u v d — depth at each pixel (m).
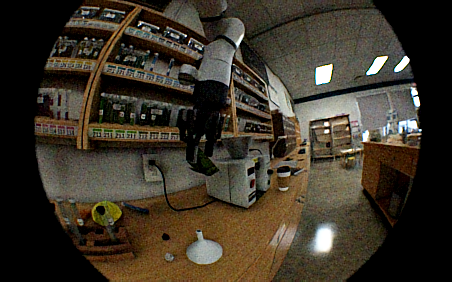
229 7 1.028
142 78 0.331
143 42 0.344
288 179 0.426
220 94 0.214
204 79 0.204
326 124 3.841
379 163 0.500
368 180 0.697
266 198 0.392
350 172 1.676
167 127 0.434
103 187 0.236
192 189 0.545
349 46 1.023
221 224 0.254
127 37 0.271
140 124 0.363
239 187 0.352
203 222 0.262
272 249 0.212
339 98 3.473
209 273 0.085
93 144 0.211
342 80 2.654
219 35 0.198
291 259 0.438
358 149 1.864
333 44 1.189
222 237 0.196
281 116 1.415
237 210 0.330
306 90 3.912
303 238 0.651
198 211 0.327
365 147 0.923
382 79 1.420
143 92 0.431
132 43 0.330
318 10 0.737
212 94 0.206
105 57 0.193
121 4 0.155
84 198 0.142
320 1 0.552
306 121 4.613
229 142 0.451
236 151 0.455
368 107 2.421
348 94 3.129
